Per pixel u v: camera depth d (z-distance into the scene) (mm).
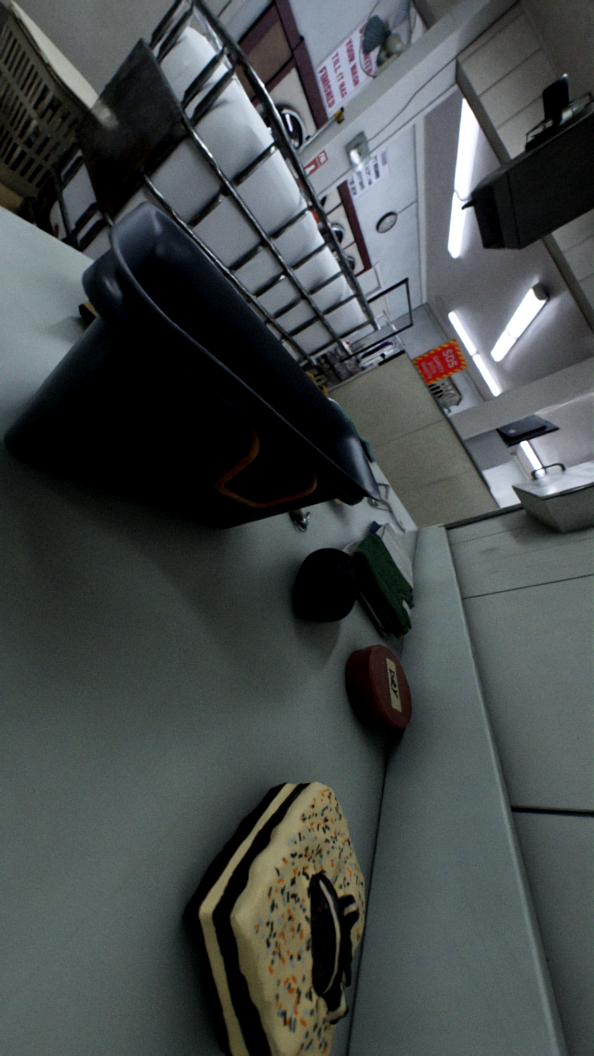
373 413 2327
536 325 4040
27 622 145
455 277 5563
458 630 490
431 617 560
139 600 193
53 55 1359
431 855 228
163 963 126
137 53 1161
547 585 558
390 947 191
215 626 229
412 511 2452
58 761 131
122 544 202
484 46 2245
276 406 258
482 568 730
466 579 704
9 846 110
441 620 538
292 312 1650
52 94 1352
